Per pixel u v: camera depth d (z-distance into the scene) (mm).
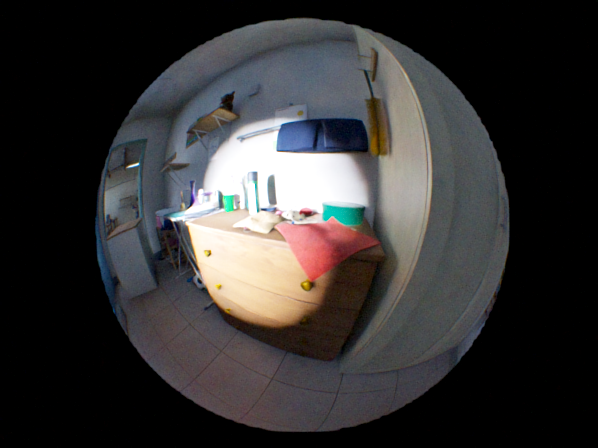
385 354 300
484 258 102
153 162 1043
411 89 104
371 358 326
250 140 756
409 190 256
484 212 95
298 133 587
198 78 477
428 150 146
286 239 362
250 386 324
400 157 292
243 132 753
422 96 94
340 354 609
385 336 266
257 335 627
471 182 108
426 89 75
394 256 326
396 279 278
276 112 648
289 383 397
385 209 467
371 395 205
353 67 390
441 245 171
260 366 501
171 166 836
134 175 1990
